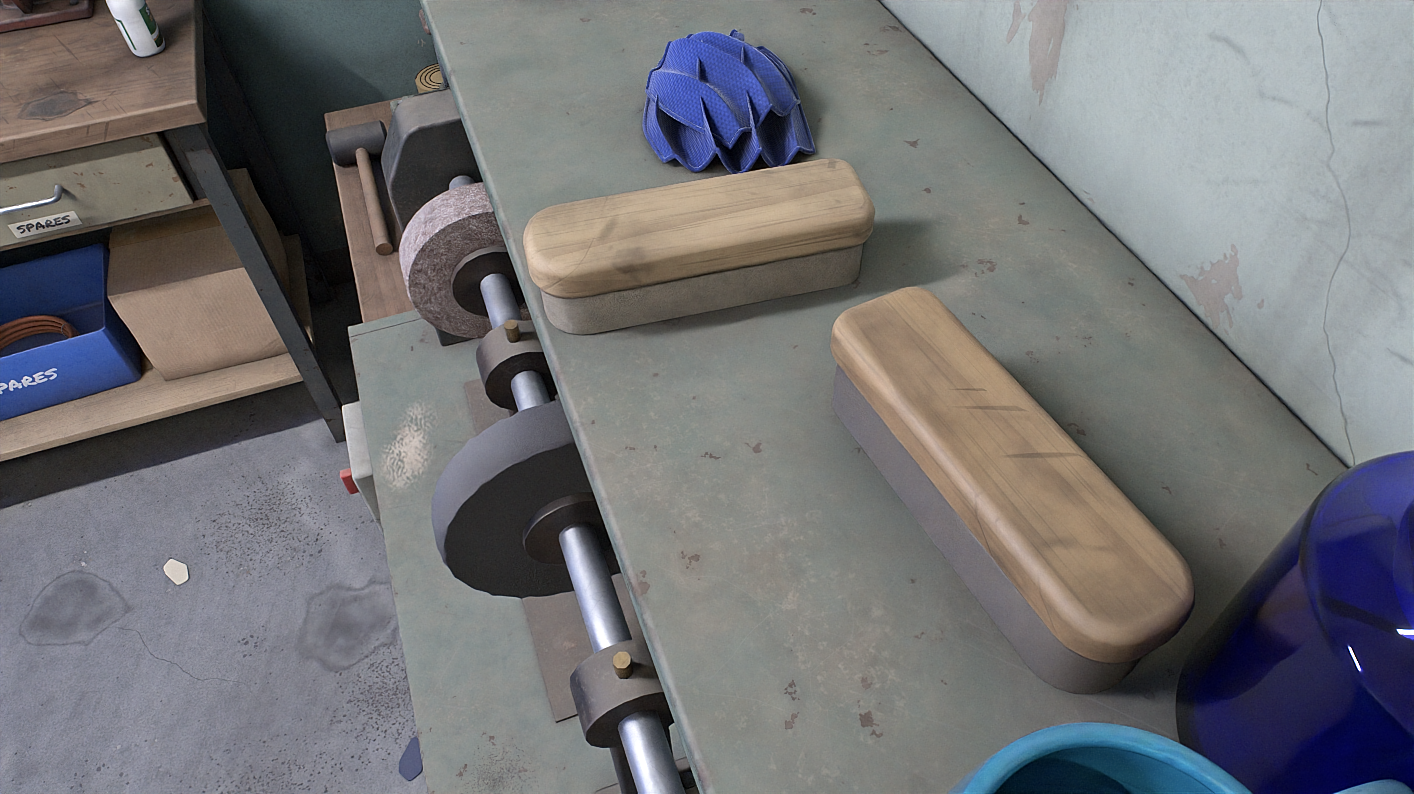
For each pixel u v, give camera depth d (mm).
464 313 927
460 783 827
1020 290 470
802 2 660
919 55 613
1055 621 308
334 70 2026
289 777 1618
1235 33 397
